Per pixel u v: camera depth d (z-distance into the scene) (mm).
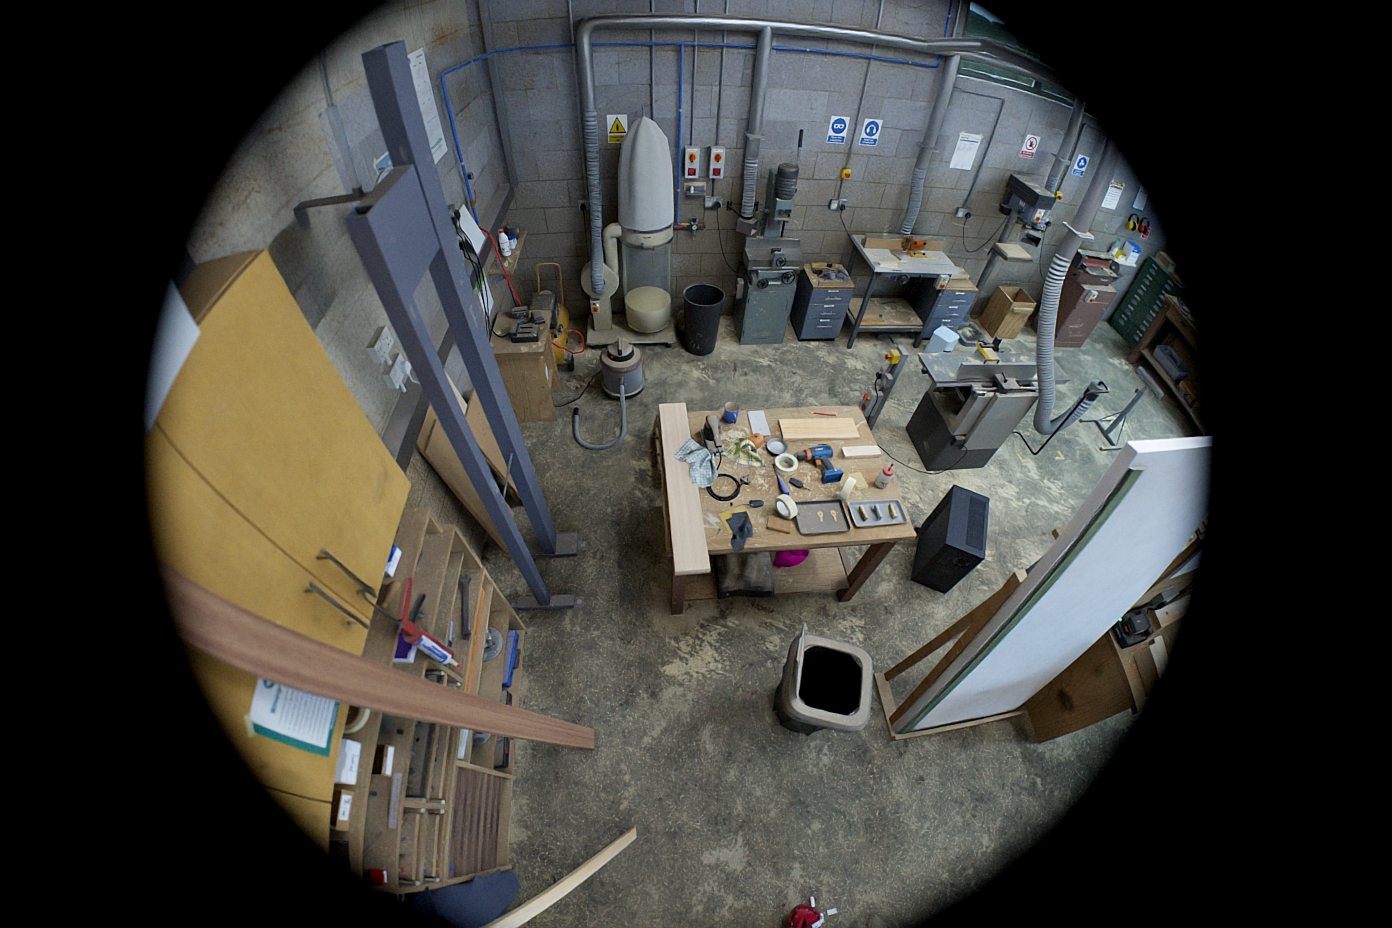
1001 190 3821
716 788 2180
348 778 1016
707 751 2290
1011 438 3732
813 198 3855
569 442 3594
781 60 3035
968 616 1803
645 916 1814
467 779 1607
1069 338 4518
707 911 1832
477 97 2979
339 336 1571
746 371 4175
